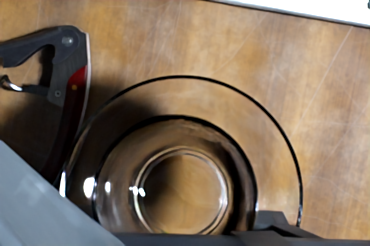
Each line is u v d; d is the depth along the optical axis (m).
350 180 0.369
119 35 0.368
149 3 0.365
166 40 0.366
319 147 0.368
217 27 0.364
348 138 0.366
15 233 0.074
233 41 0.364
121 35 0.368
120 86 0.371
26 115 0.377
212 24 0.364
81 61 0.361
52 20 0.370
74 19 0.369
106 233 0.092
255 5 0.355
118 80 0.371
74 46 0.358
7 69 0.375
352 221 0.372
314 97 0.364
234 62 0.365
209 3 0.362
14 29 0.372
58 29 0.358
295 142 0.368
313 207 0.372
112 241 0.092
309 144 0.368
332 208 0.371
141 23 0.366
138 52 0.368
